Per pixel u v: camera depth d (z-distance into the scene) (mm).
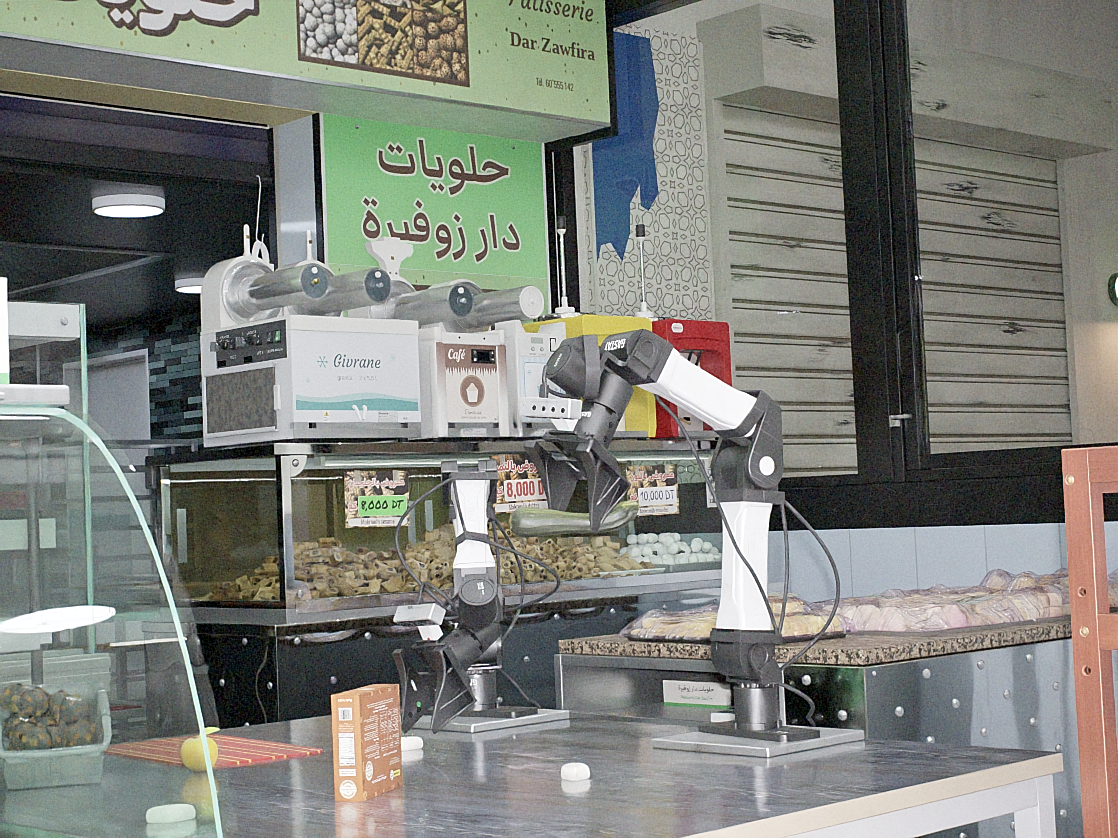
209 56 5481
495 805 2179
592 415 2498
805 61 7326
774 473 2630
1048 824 2406
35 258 8266
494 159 6652
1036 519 5316
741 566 2616
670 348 2560
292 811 2199
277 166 6329
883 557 5716
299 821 2123
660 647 4115
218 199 6442
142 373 10347
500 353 5305
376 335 5021
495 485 3017
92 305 9294
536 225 6766
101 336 10431
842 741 2599
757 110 7563
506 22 6279
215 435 5074
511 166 6704
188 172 6114
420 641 2801
